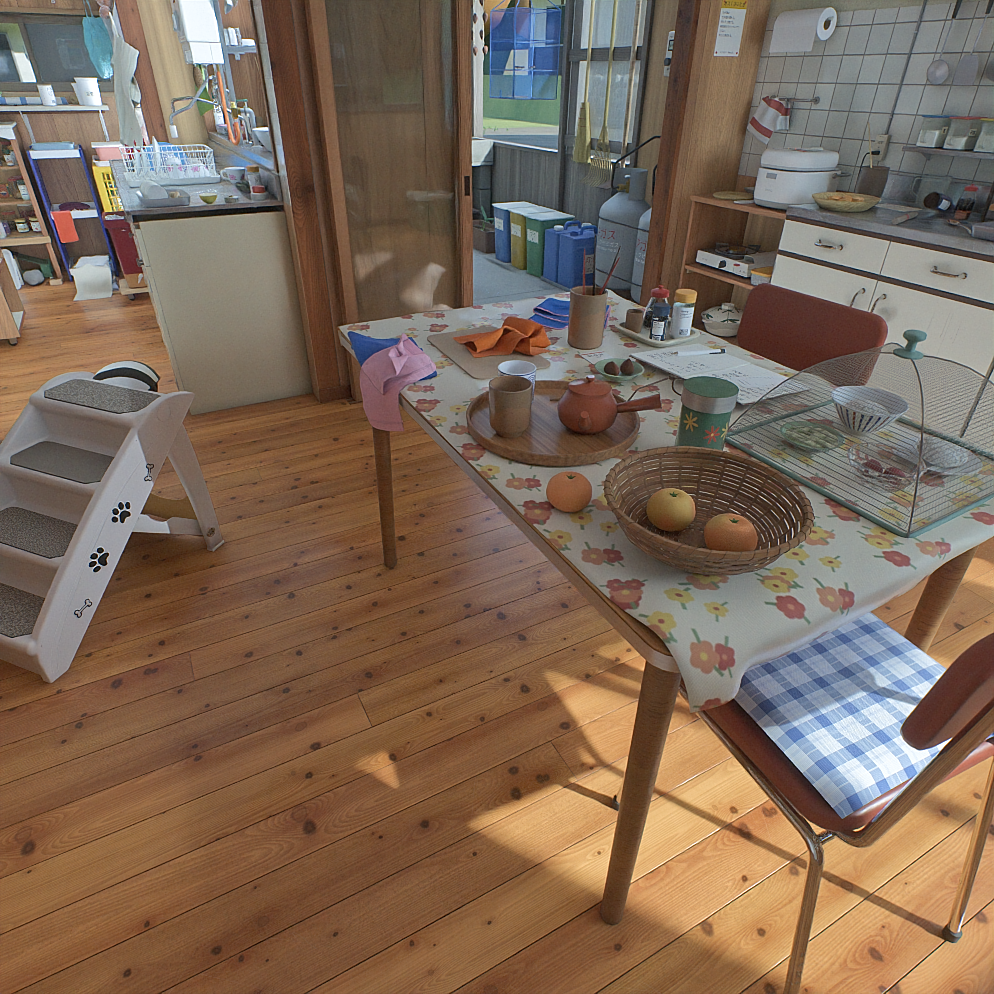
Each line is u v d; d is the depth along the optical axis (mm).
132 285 4065
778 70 3002
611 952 1075
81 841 1222
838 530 880
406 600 1791
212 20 2747
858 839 774
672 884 1166
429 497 2228
